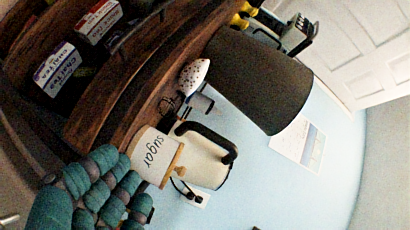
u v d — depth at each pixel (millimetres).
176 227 554
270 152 770
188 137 387
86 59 369
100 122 161
